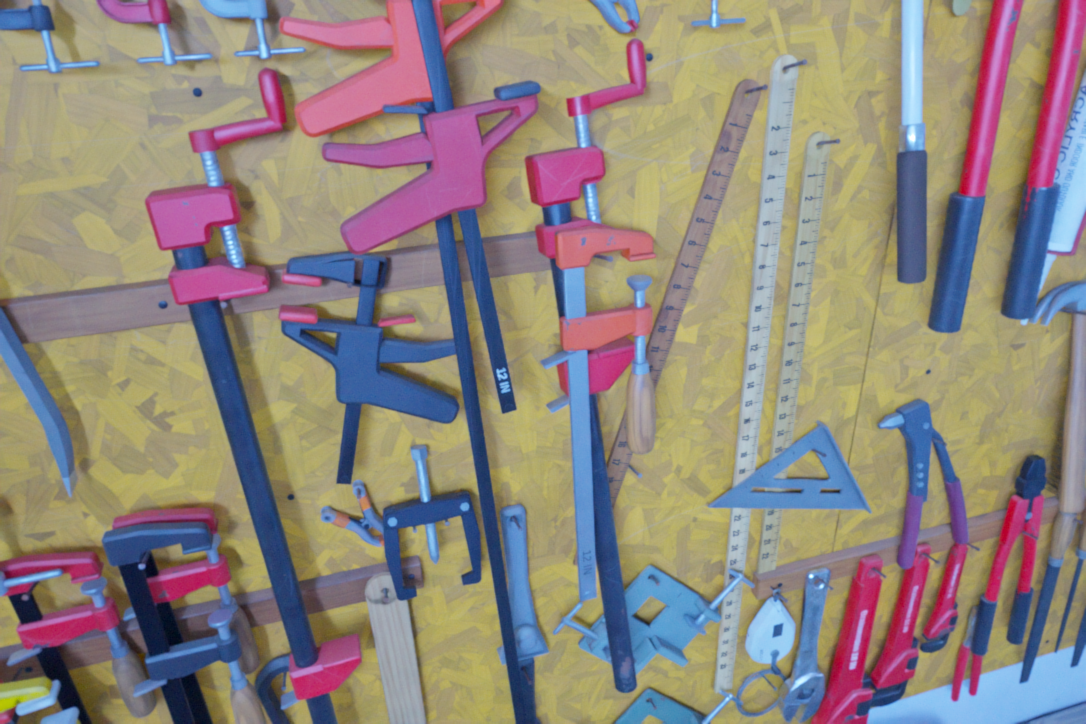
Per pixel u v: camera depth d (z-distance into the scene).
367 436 0.851
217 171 0.652
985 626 1.252
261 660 0.946
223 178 0.695
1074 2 0.799
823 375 1.001
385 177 0.735
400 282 0.764
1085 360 1.058
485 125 0.740
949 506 1.142
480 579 0.911
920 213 0.777
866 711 1.272
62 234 0.678
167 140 0.669
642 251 0.721
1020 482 1.166
